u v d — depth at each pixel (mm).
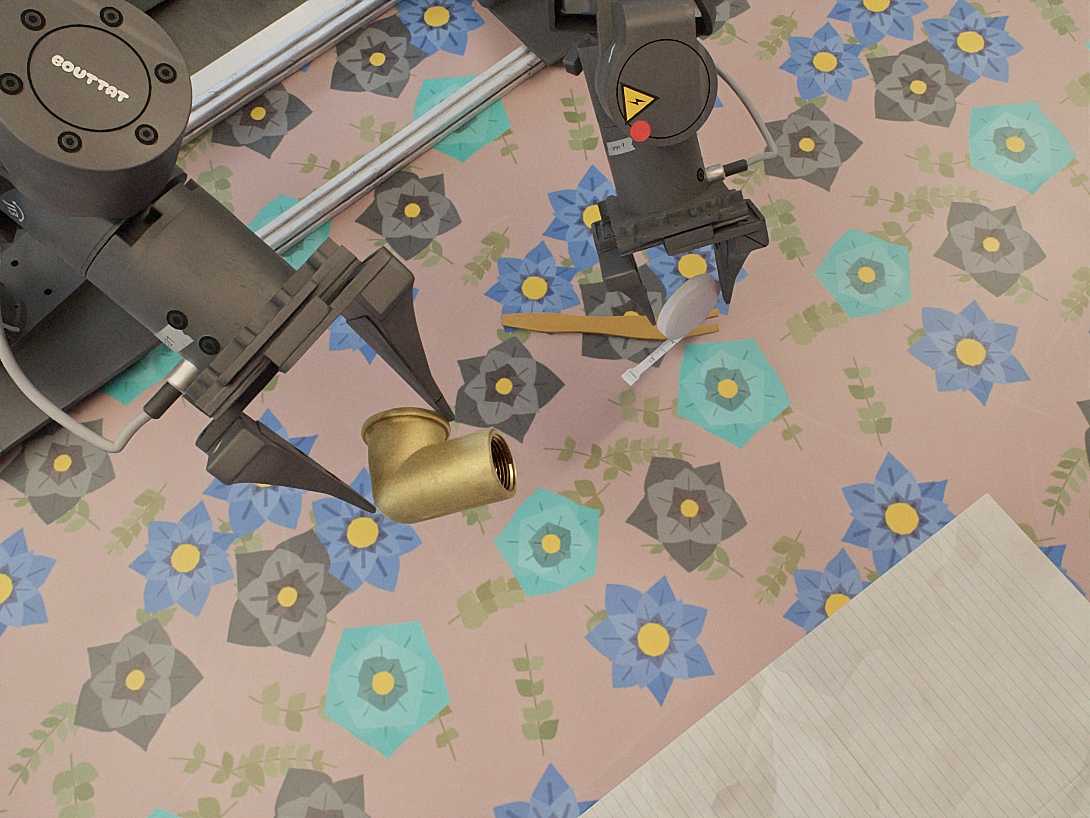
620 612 682
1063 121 818
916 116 823
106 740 659
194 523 710
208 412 338
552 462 722
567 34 827
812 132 819
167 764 653
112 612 689
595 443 726
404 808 640
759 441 724
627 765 647
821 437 725
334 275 350
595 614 682
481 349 755
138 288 349
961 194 795
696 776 644
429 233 792
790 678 664
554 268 778
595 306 766
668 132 483
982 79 834
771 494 710
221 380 334
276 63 829
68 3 279
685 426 730
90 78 279
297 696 666
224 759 653
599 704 661
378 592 690
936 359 745
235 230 363
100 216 318
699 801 638
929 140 814
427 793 643
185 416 739
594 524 705
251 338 343
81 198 299
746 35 855
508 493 423
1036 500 705
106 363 727
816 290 767
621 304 766
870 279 770
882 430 726
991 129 817
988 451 719
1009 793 637
